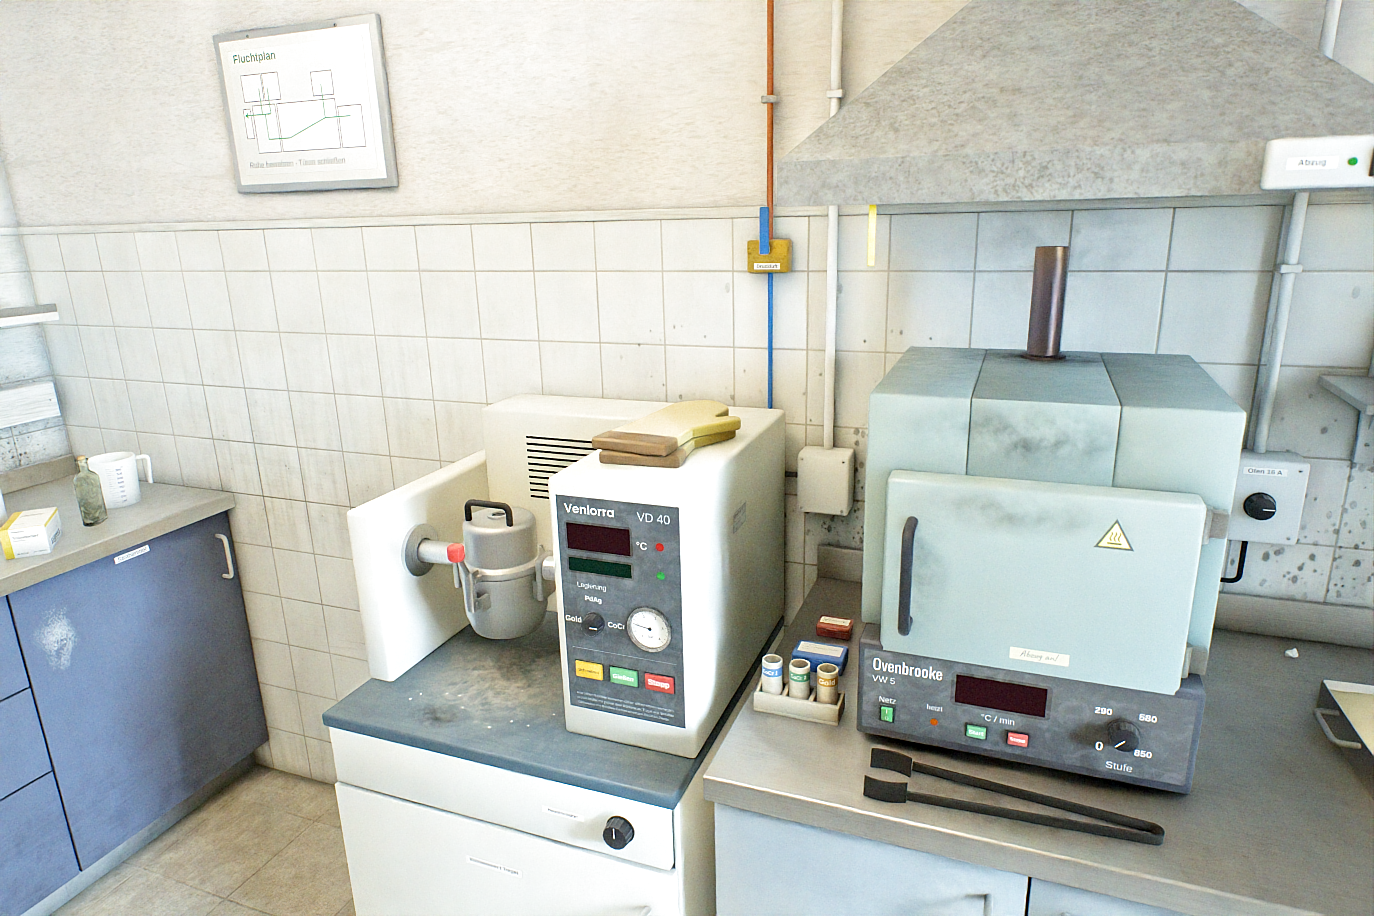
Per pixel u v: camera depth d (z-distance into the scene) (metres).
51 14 2.168
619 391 1.852
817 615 1.617
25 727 1.948
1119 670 1.066
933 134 0.955
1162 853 1.009
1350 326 1.345
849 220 1.580
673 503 1.222
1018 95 0.967
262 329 2.181
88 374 2.472
